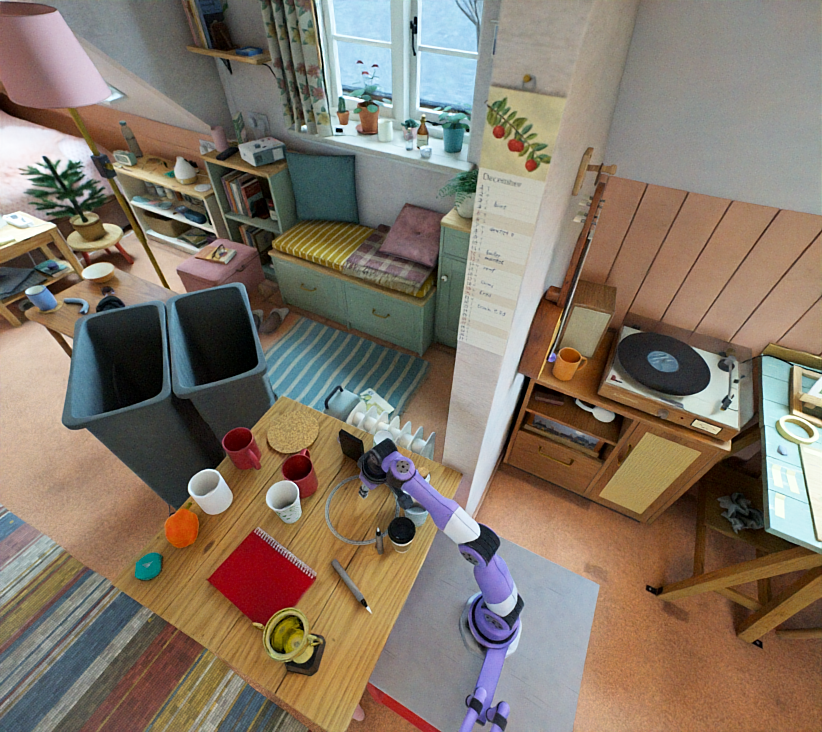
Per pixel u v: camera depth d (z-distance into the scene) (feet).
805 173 3.500
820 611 5.566
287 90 7.443
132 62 6.852
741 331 5.034
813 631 4.974
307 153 8.401
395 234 7.709
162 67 7.249
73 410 3.949
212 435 5.822
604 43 1.944
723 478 5.864
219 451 5.971
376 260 7.721
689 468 4.957
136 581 3.293
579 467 5.892
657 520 6.295
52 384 7.811
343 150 7.973
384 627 3.113
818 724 4.838
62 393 7.675
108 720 4.686
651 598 5.582
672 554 5.968
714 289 4.864
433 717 3.110
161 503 6.316
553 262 3.458
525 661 3.348
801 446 4.121
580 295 4.954
